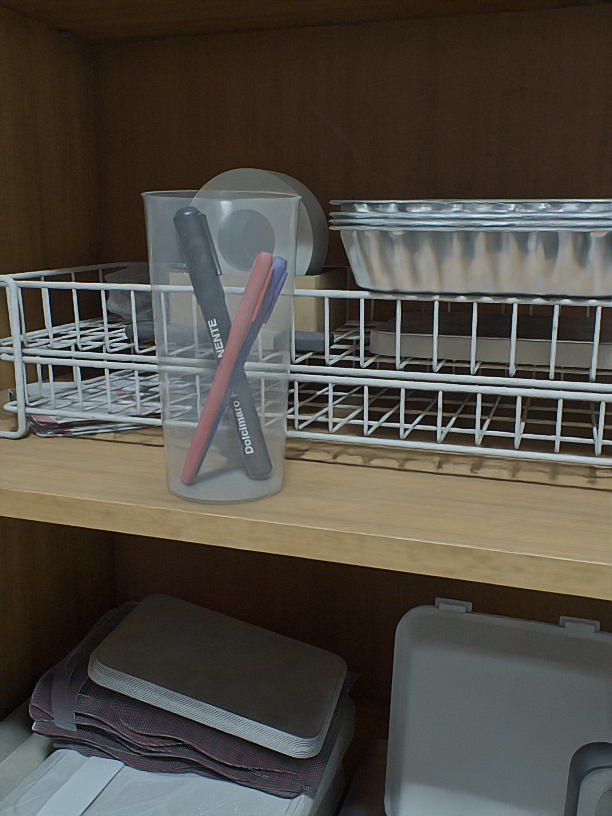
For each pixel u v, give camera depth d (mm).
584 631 616
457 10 761
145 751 653
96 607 1004
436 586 903
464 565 408
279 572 963
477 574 407
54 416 626
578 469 545
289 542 438
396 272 497
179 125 892
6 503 494
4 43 770
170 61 881
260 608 981
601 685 582
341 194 850
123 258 947
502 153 791
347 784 805
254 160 873
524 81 772
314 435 537
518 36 766
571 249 461
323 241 648
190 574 1004
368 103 823
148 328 618
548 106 770
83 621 978
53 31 839
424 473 532
